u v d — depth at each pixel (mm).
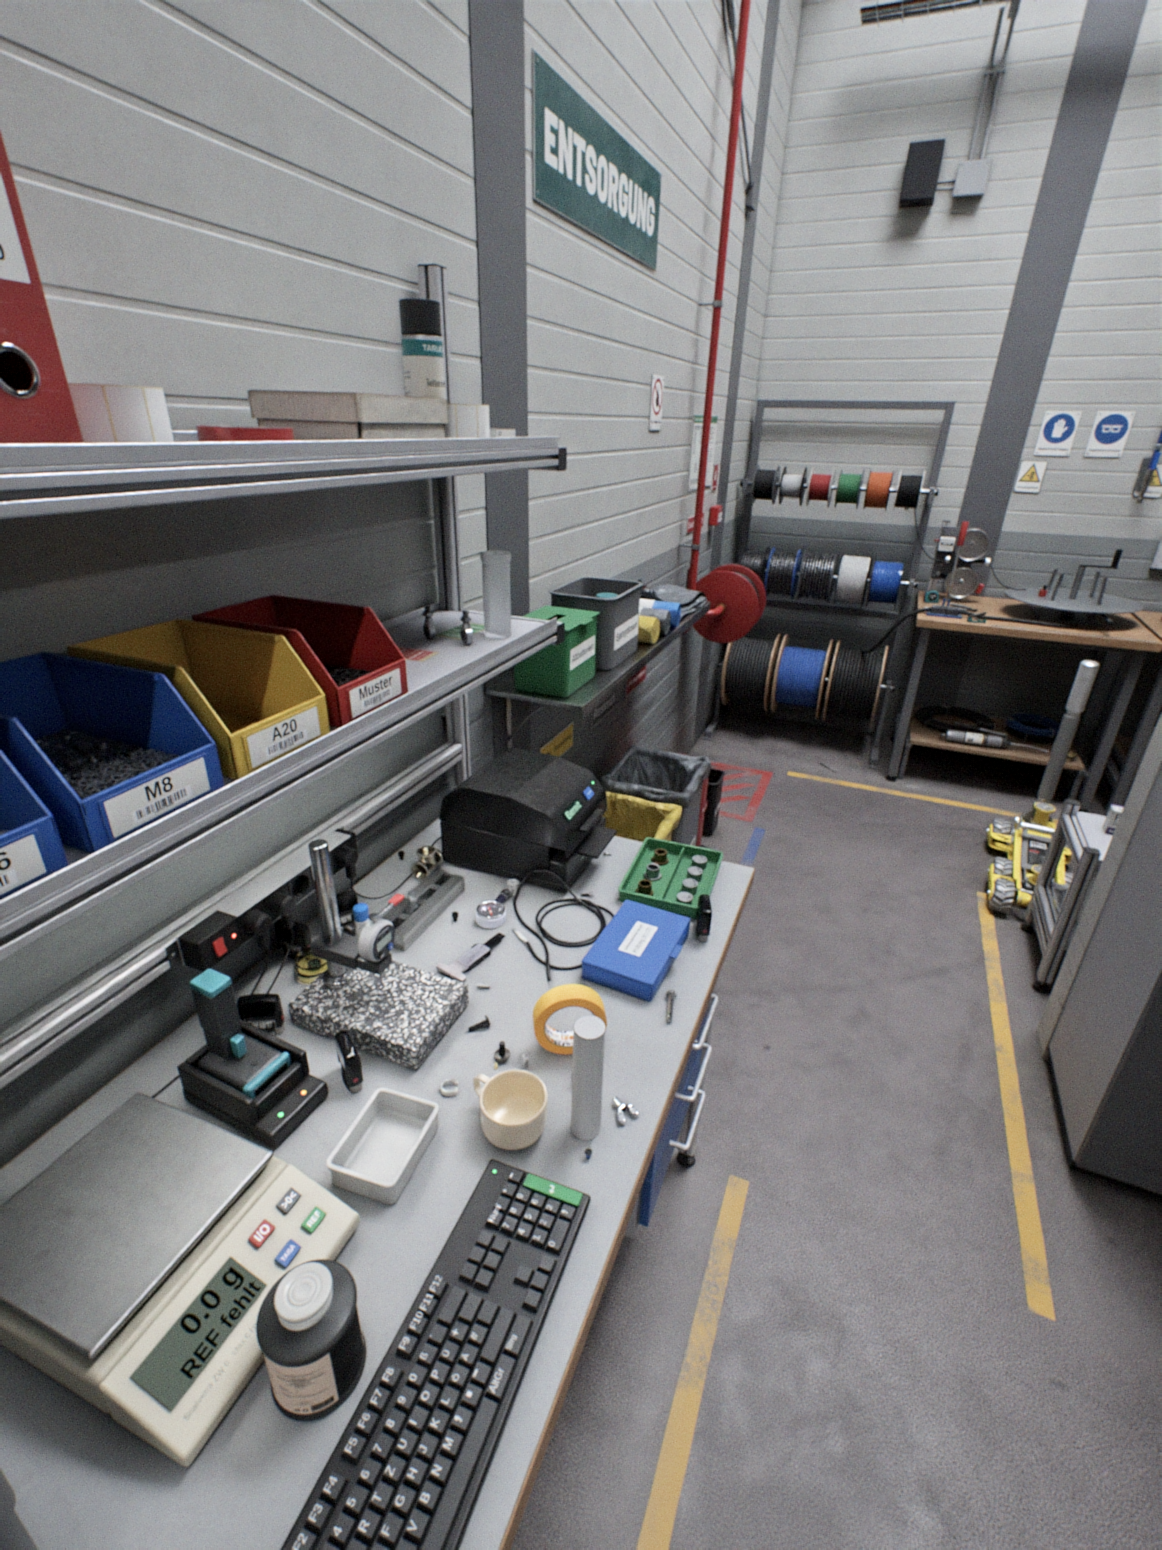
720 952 1340
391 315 1312
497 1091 1013
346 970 1181
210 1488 667
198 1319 737
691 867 1549
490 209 1522
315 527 1236
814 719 4774
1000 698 4309
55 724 851
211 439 837
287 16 1022
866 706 4145
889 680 4401
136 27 850
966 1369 1539
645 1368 1521
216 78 945
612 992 1239
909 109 3482
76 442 587
